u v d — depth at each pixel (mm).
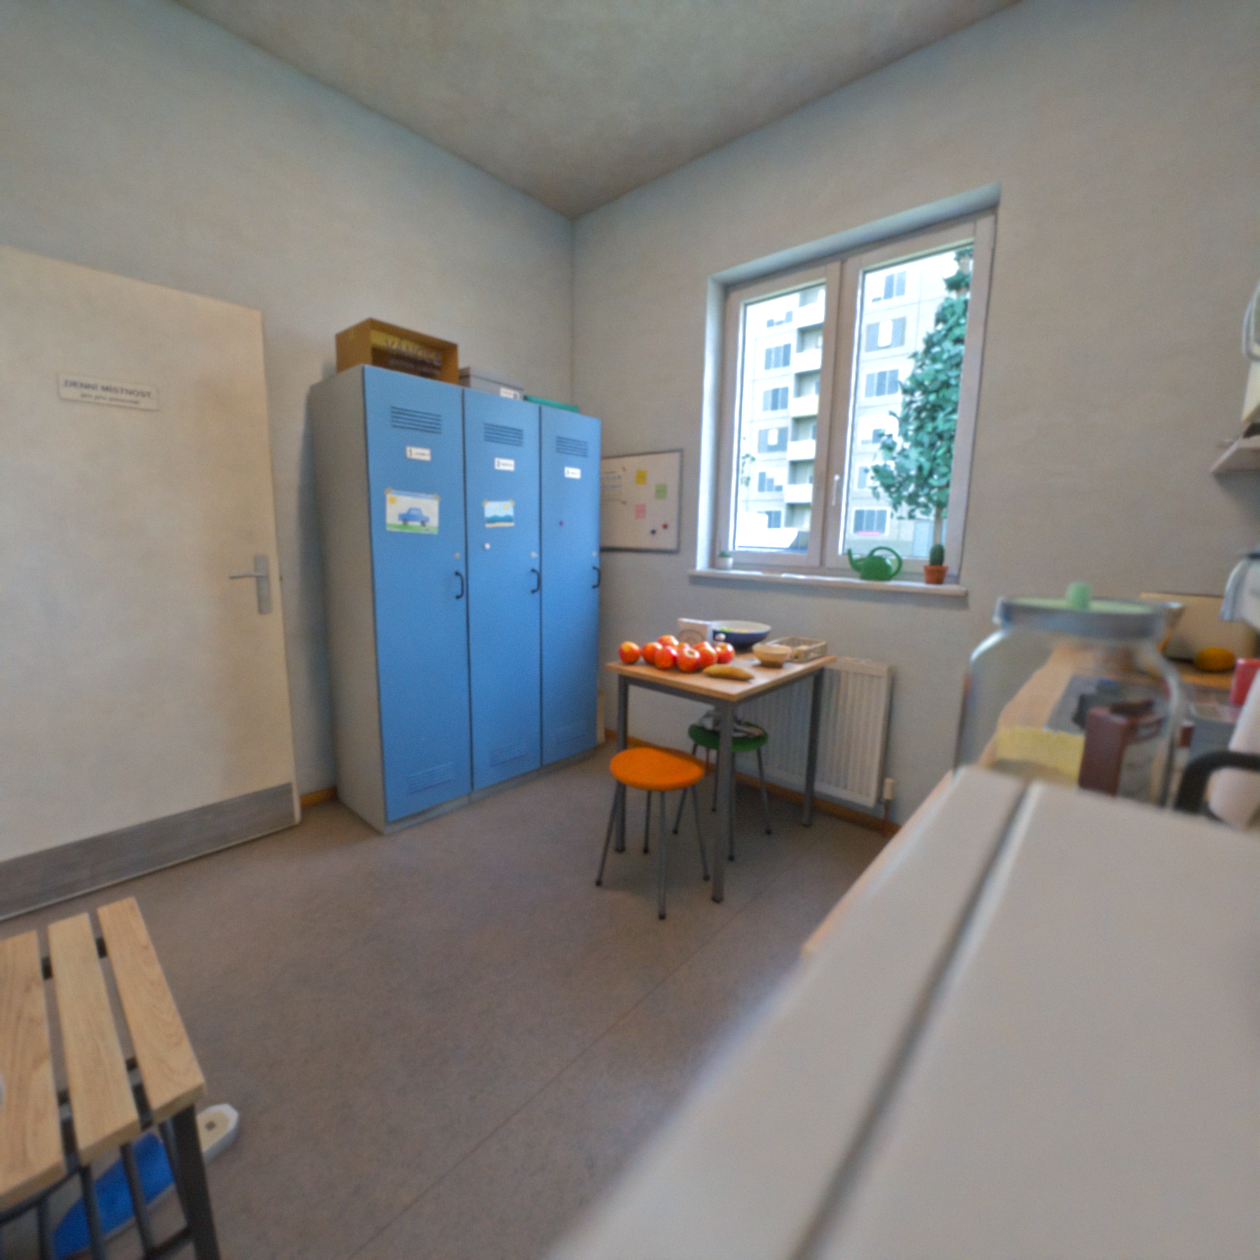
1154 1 1588
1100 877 188
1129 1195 94
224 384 1965
